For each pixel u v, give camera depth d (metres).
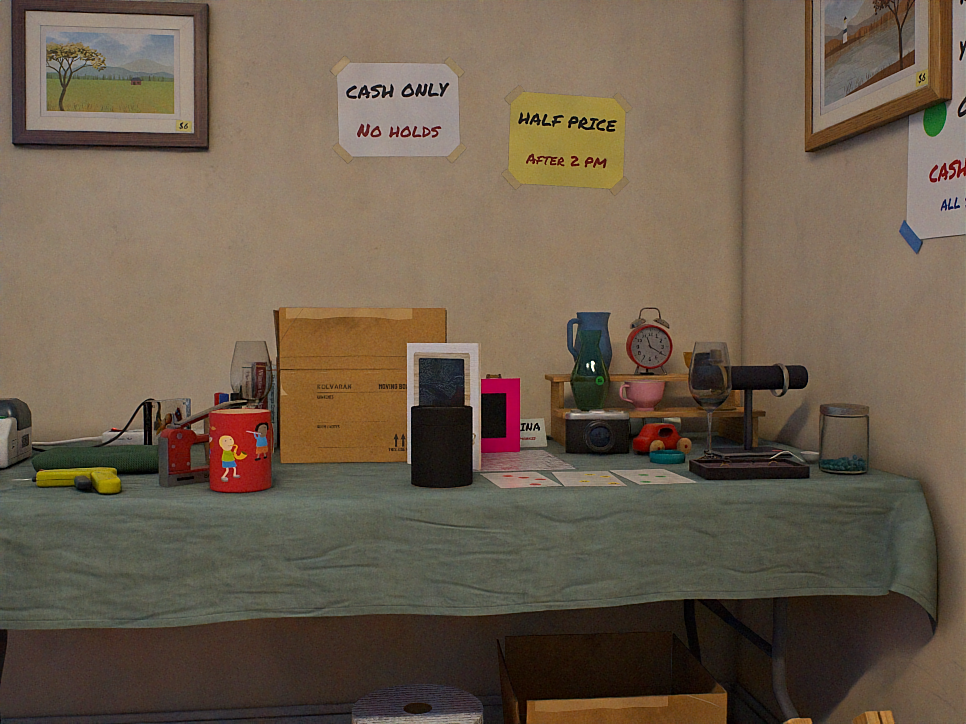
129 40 2.075
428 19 2.186
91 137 2.068
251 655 2.181
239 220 2.142
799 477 1.579
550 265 2.247
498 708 2.251
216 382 2.148
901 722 1.634
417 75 2.186
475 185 2.215
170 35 2.087
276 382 1.987
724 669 2.346
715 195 2.299
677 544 1.486
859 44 1.727
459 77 2.200
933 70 1.496
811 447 1.964
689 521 1.487
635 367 2.285
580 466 1.725
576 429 1.899
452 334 2.220
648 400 1.991
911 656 1.606
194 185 2.126
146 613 1.377
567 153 2.241
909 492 1.542
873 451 1.728
